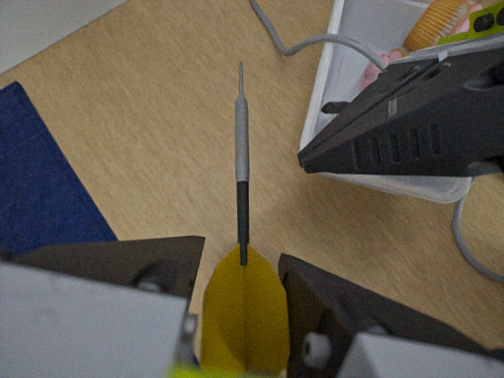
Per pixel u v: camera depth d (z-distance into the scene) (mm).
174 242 95
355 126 117
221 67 386
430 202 350
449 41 173
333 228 342
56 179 348
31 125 362
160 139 364
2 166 351
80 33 395
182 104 374
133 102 374
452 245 339
